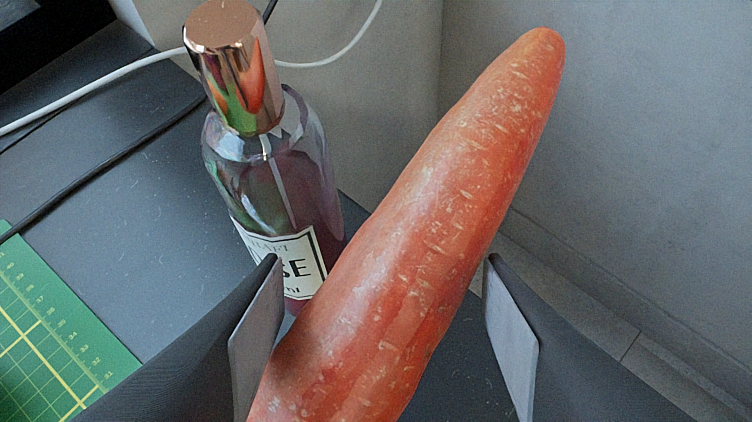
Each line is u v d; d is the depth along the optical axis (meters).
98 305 0.283
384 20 0.575
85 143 0.339
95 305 0.283
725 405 0.757
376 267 0.133
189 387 0.086
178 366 0.089
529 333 0.105
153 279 0.289
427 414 0.248
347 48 0.482
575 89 0.595
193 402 0.085
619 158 0.618
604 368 0.088
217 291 0.284
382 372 0.129
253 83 0.146
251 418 0.131
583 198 0.710
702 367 0.765
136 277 0.290
